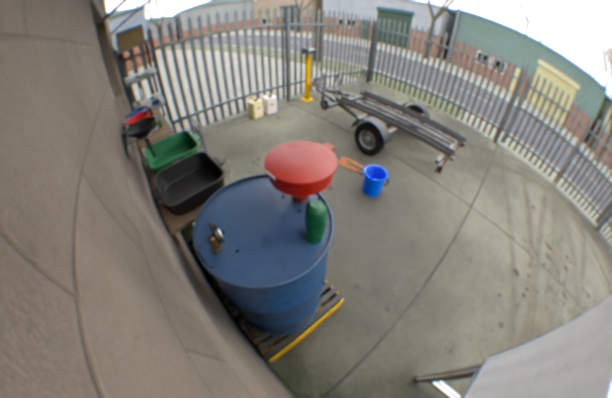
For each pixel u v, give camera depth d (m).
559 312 1.253
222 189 0.994
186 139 1.449
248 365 0.660
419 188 2.568
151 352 0.176
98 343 0.102
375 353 1.356
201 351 0.343
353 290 1.712
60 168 0.154
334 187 2.532
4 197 0.052
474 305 1.536
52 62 0.137
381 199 2.419
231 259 0.760
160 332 0.237
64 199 0.148
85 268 0.144
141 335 0.182
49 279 0.082
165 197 1.040
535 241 1.965
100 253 0.193
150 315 0.243
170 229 0.956
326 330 1.490
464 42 3.122
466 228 2.141
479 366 0.659
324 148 0.875
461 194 2.526
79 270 0.131
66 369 0.053
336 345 1.411
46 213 0.106
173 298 0.413
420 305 1.594
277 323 1.079
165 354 0.204
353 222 2.192
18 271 0.052
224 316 1.086
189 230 2.072
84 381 0.061
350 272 1.823
